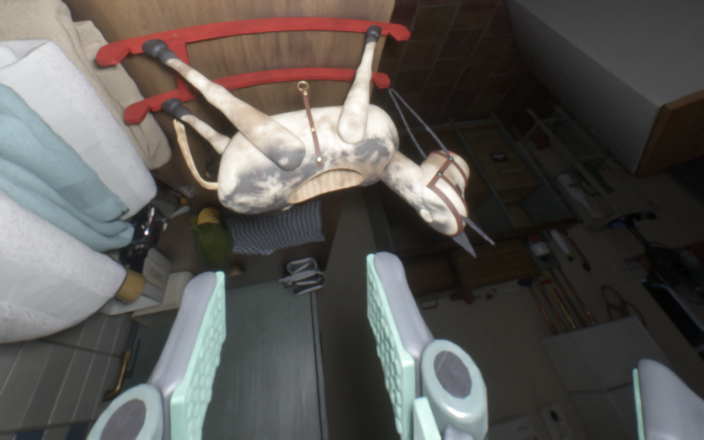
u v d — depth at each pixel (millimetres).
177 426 68
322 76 341
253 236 667
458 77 1946
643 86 975
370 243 1792
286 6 289
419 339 79
